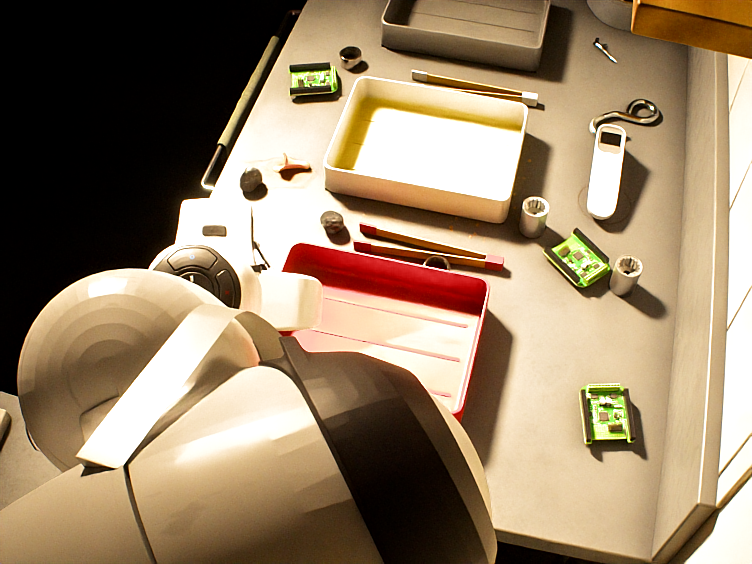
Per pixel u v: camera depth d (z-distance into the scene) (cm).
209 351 34.5
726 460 71.4
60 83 259.7
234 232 76.8
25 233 226.3
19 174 238.6
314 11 134.5
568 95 122.8
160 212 229.1
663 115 120.5
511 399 95.9
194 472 27.2
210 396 31.3
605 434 92.0
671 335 100.0
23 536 26.6
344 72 126.1
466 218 110.3
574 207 111.1
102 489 27.2
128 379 32.8
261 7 277.2
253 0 279.5
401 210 111.2
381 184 108.9
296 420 28.4
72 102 254.6
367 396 28.5
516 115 116.9
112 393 32.7
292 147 117.8
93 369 32.8
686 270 99.8
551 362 98.4
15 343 206.8
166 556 25.6
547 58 127.4
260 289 75.8
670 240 107.8
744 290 77.4
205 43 267.7
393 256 107.2
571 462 91.5
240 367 34.0
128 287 34.5
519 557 153.6
